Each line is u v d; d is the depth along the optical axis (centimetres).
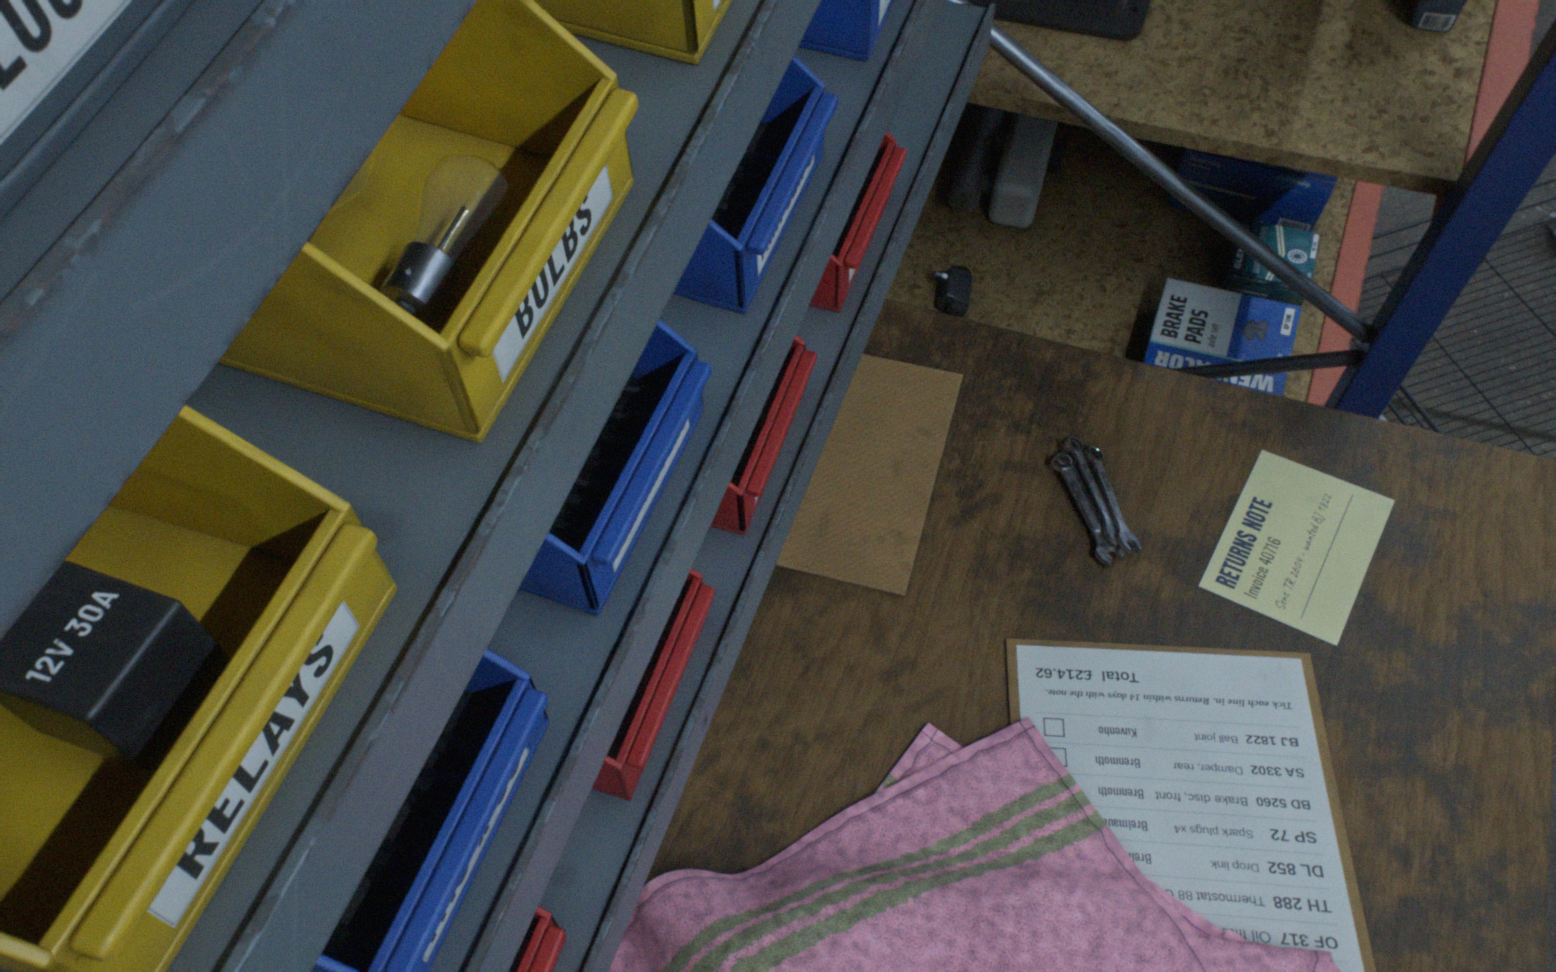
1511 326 233.7
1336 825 97.2
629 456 51.3
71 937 24.9
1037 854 95.2
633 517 46.9
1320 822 97.3
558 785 45.4
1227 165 161.4
